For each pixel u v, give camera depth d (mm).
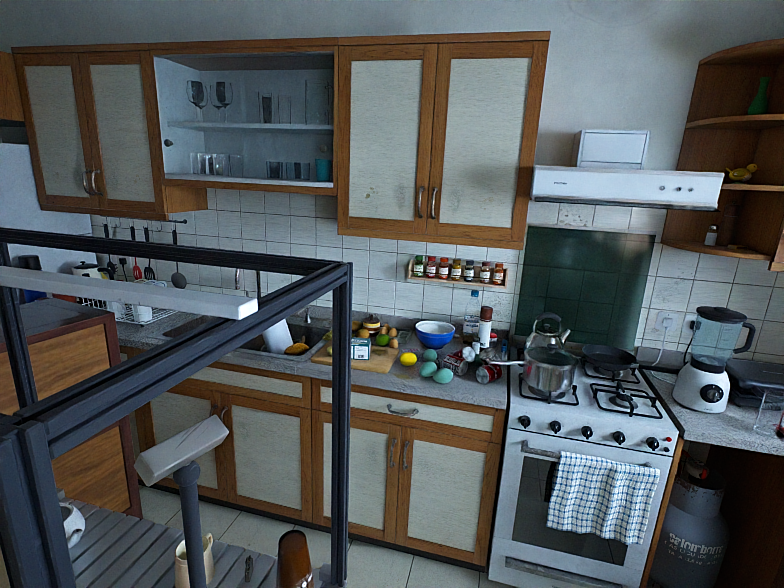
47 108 2122
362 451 1832
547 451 1532
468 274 2059
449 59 1609
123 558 1031
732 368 1667
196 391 1972
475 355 1832
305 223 2275
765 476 1625
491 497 1722
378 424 1770
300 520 2092
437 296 2193
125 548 1058
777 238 1505
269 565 1030
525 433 1592
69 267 2491
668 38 1688
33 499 279
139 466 429
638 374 1881
